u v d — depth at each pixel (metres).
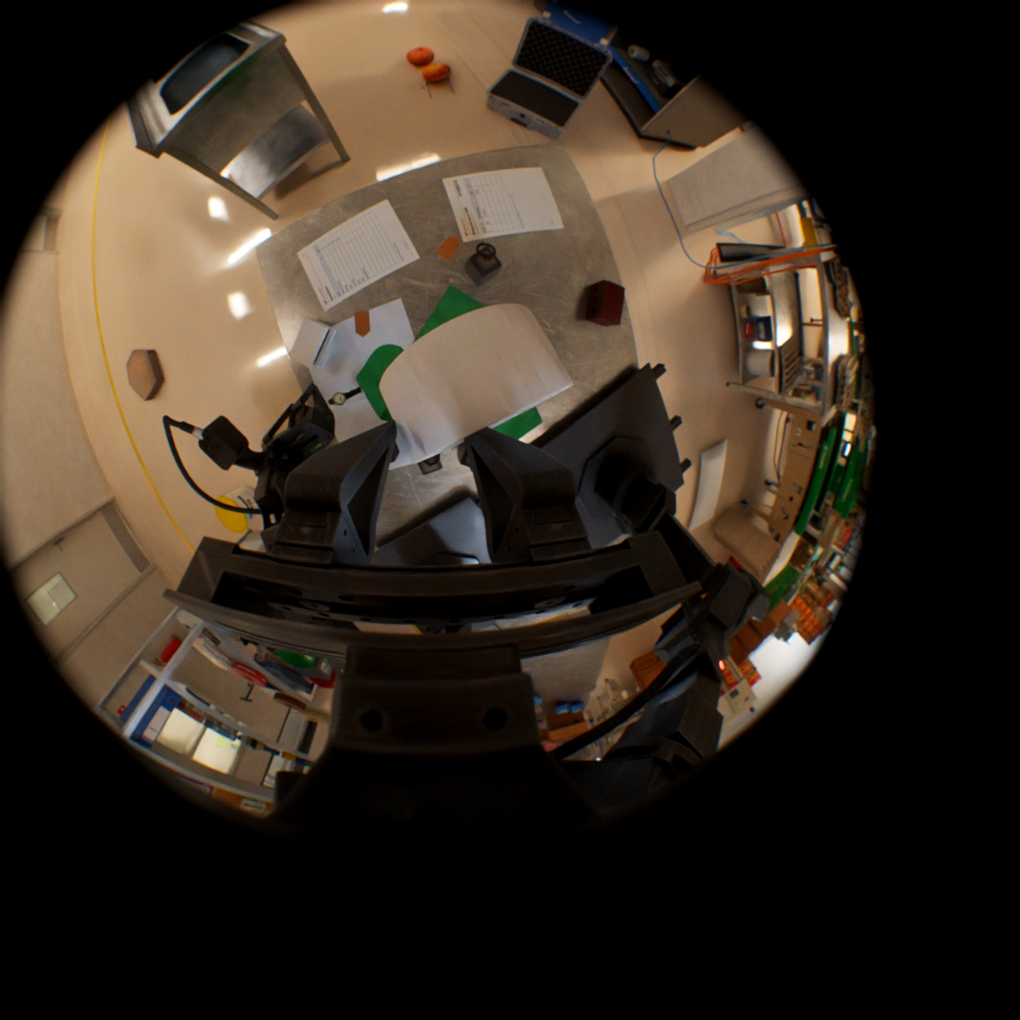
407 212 0.389
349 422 0.517
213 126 0.356
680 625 0.117
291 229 0.399
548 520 0.068
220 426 0.212
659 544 0.058
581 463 0.491
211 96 0.237
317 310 0.452
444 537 0.559
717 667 0.051
